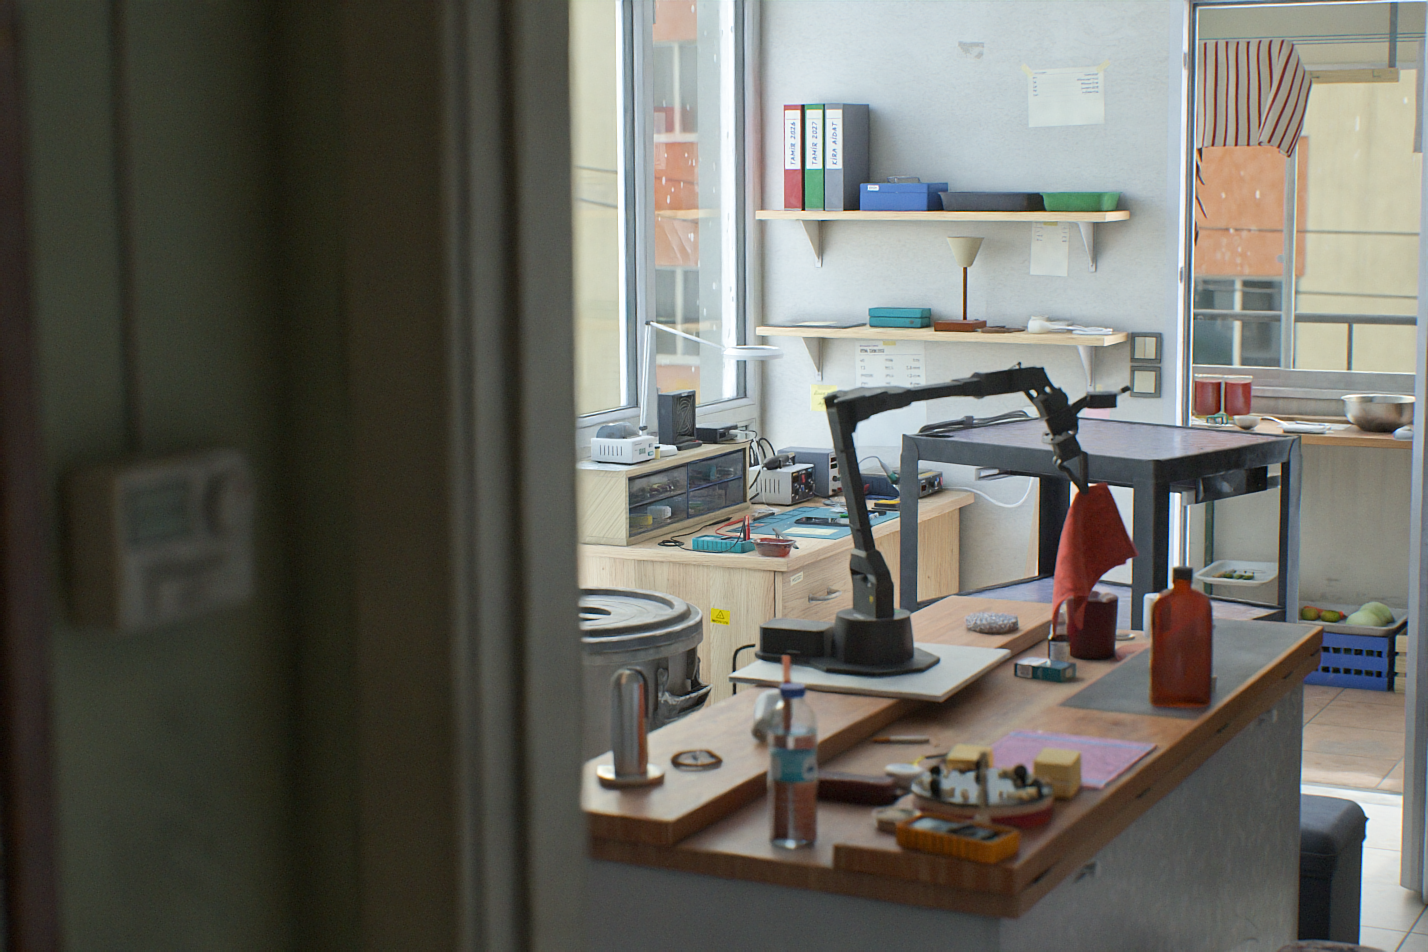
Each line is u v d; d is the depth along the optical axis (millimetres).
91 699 1371
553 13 1520
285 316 1515
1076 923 3136
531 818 1527
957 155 6494
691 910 3071
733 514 6189
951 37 6462
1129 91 6256
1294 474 5199
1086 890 3167
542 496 1517
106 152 1359
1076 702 3668
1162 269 6271
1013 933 2914
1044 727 3513
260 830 1519
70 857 1363
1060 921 3075
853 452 3833
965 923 2896
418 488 1469
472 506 1469
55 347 1330
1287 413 7823
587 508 5739
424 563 1473
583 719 1610
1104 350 6370
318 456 1516
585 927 1628
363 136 1457
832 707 3650
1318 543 7827
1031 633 4242
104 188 1359
